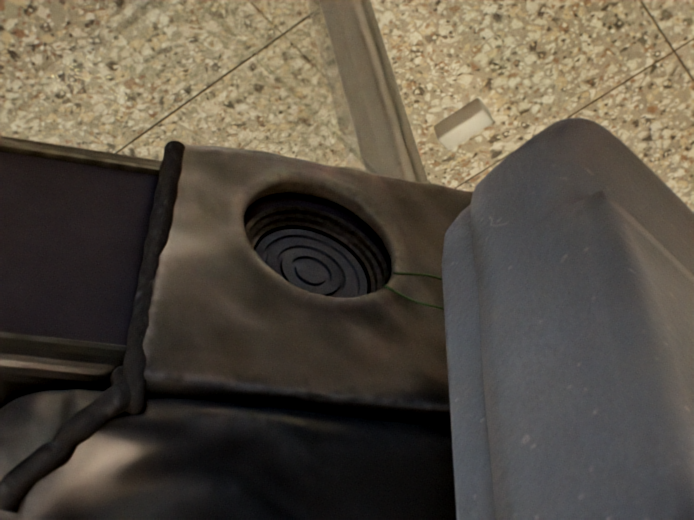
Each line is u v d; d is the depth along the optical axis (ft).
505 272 0.242
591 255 0.224
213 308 0.300
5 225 0.306
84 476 0.272
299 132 4.449
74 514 0.271
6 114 4.180
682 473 0.174
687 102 4.652
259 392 0.289
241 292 0.309
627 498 0.177
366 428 0.298
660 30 4.389
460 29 4.247
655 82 4.557
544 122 4.607
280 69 4.242
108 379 0.286
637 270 0.217
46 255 0.303
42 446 0.267
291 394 0.291
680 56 4.488
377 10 4.137
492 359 0.225
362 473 0.294
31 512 0.268
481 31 4.267
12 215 0.309
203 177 0.334
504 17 4.241
